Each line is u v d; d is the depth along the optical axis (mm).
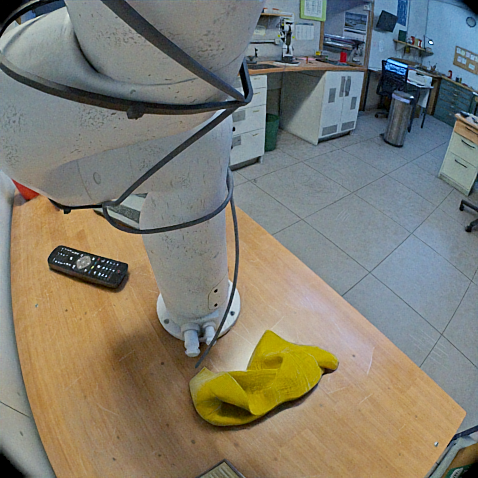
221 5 65
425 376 321
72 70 87
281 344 363
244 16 78
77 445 248
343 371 344
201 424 294
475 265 1610
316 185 2274
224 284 358
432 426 261
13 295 414
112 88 97
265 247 517
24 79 74
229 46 92
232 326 400
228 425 284
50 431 253
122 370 341
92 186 202
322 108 2541
